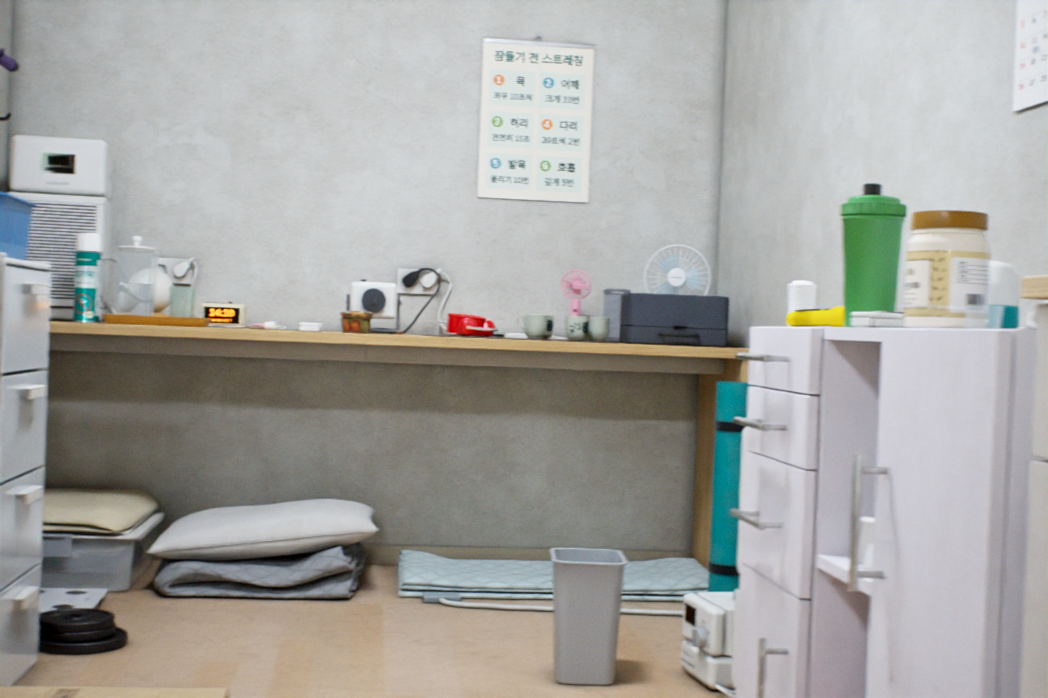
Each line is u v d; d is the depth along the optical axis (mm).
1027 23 2218
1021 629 1397
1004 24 2315
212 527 3594
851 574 1661
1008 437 1394
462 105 4122
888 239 1932
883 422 1689
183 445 4046
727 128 4145
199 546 3556
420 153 4110
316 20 4068
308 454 4088
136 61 4011
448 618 3398
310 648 3028
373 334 3596
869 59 2954
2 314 2453
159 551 3537
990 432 1396
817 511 1988
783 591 2065
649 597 3710
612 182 4178
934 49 2607
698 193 4209
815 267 3266
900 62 2776
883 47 2874
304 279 4078
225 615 3328
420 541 4131
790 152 3499
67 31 3987
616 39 4171
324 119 4076
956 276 1705
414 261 4114
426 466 4129
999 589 1396
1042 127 2168
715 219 4217
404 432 4120
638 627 3381
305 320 4080
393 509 4120
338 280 4089
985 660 1395
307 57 4067
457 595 3589
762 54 3792
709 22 4203
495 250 4141
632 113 4181
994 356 1394
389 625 3292
